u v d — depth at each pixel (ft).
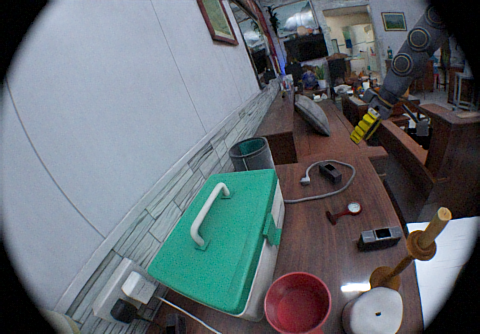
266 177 1.015
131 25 0.809
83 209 0.569
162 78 1.138
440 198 1.304
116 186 0.767
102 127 0.709
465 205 1.073
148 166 0.993
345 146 3.397
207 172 1.585
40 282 0.254
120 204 0.772
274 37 10.057
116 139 0.791
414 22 4.840
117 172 0.783
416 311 0.275
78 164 0.575
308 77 8.396
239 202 0.906
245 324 0.610
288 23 9.037
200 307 0.753
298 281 0.606
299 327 0.509
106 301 0.460
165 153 1.141
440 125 1.054
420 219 1.638
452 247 0.513
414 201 1.779
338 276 0.667
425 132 0.541
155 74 1.070
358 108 3.896
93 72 0.626
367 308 0.351
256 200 0.873
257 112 3.372
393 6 5.024
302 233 1.013
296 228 1.068
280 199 1.103
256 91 3.563
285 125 2.813
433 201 1.381
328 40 8.850
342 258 0.744
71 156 0.542
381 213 0.843
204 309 0.737
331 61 8.725
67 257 0.426
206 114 1.679
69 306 0.320
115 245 0.682
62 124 0.496
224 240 0.706
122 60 0.797
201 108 1.606
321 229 0.977
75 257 0.464
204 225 0.834
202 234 0.780
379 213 0.852
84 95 0.596
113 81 0.757
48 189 0.418
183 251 0.712
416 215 1.698
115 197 0.751
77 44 0.493
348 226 0.900
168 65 1.196
